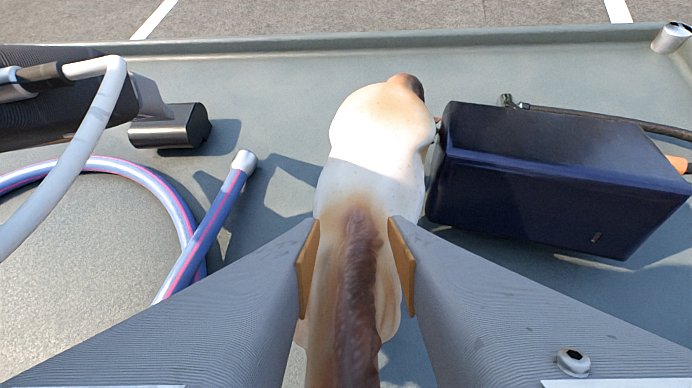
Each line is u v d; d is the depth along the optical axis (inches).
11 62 4.48
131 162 11.26
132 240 10.21
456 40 13.35
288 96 13.12
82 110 4.99
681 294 8.02
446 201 7.92
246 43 14.29
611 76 12.12
